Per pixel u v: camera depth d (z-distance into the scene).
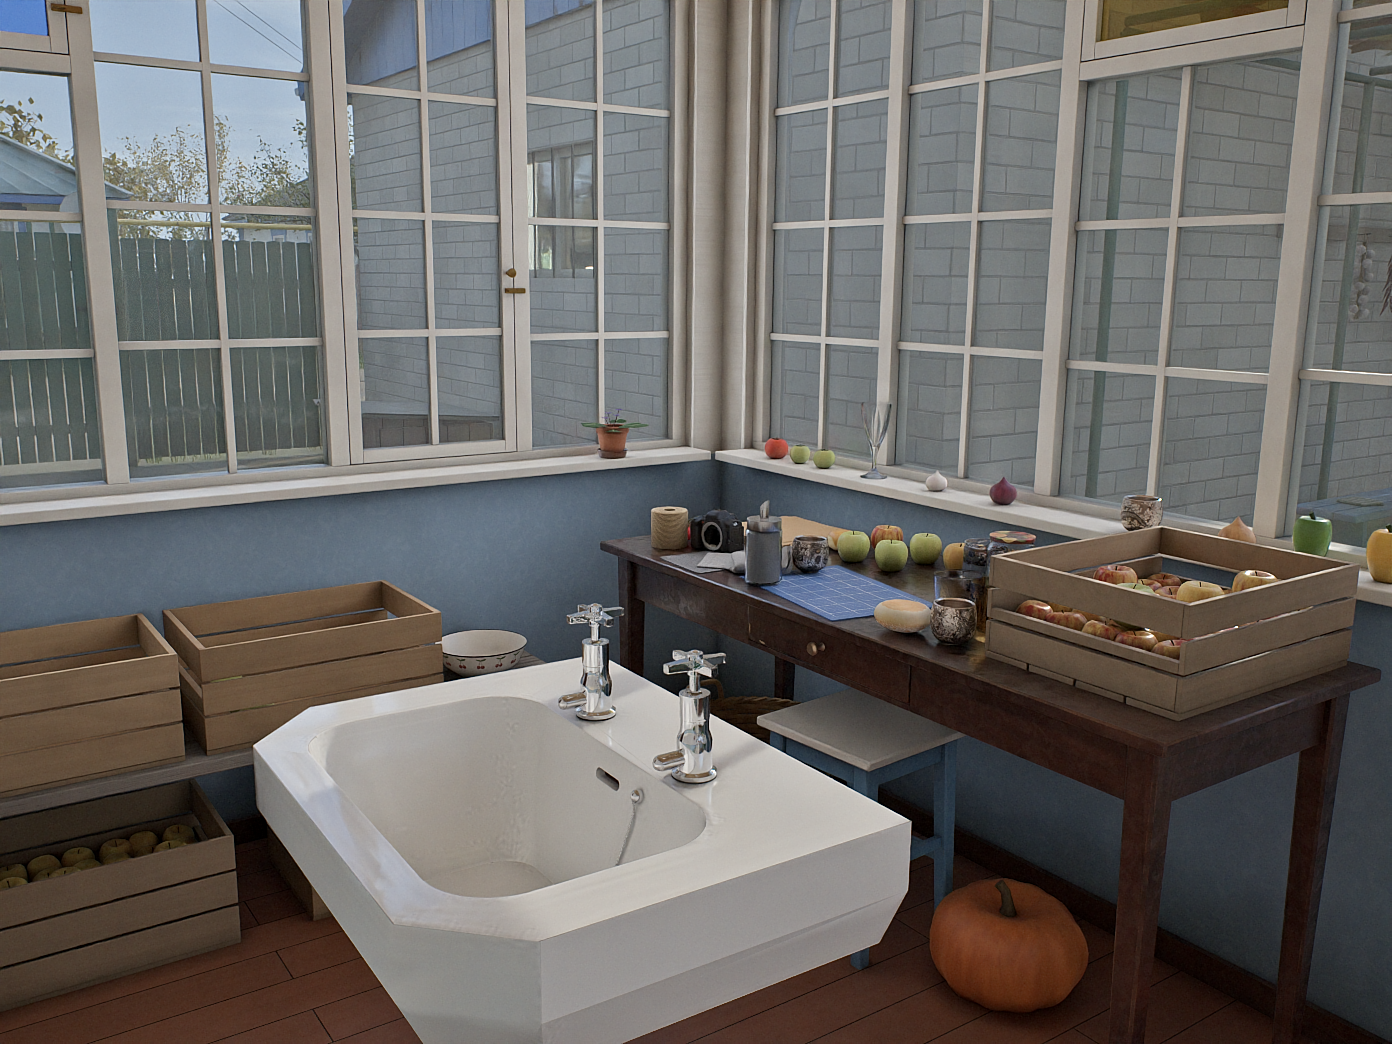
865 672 2.155
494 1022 0.939
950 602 2.069
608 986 0.957
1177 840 2.409
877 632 2.106
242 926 2.545
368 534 2.981
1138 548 2.160
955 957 2.260
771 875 1.035
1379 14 1.989
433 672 2.622
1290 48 2.099
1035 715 1.845
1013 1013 2.269
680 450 3.428
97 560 2.637
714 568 2.551
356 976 2.368
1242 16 2.161
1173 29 2.273
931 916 2.612
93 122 2.525
